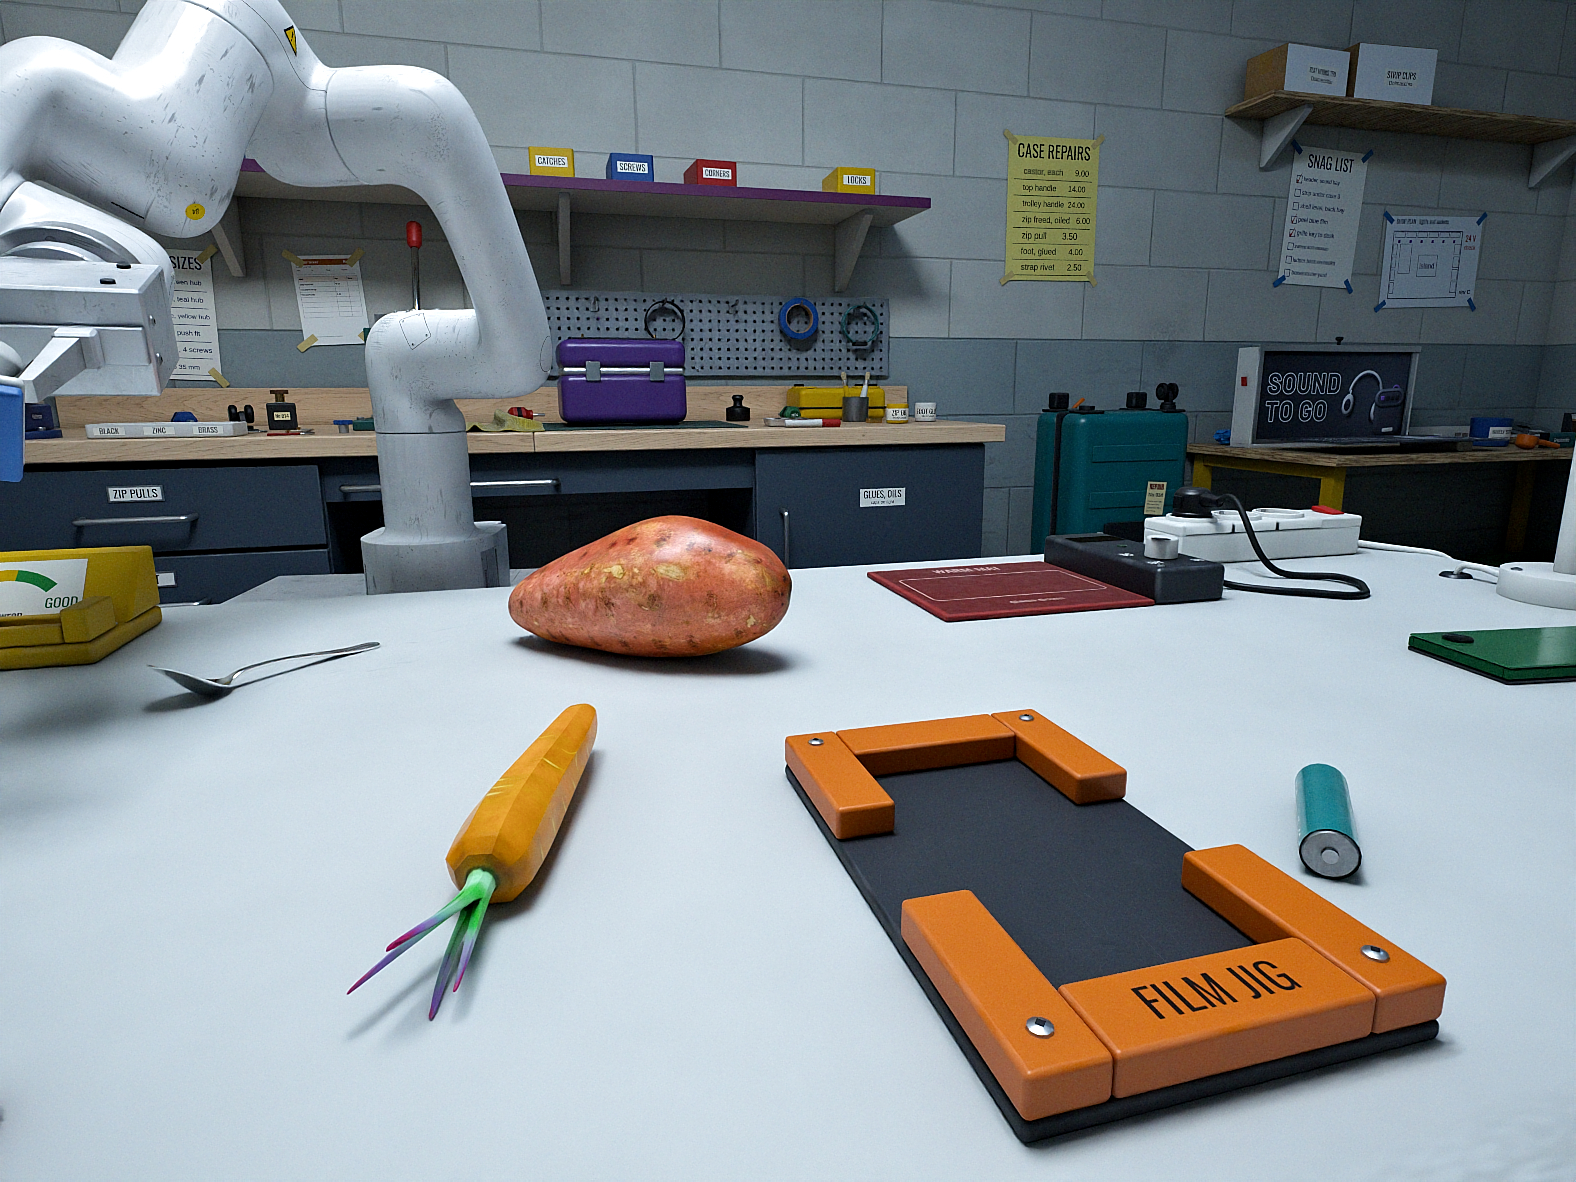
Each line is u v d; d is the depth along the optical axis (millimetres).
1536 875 317
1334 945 247
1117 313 2802
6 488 1596
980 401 2734
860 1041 238
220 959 273
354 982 262
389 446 818
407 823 358
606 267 2364
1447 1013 248
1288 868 323
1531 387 3333
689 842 342
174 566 1693
